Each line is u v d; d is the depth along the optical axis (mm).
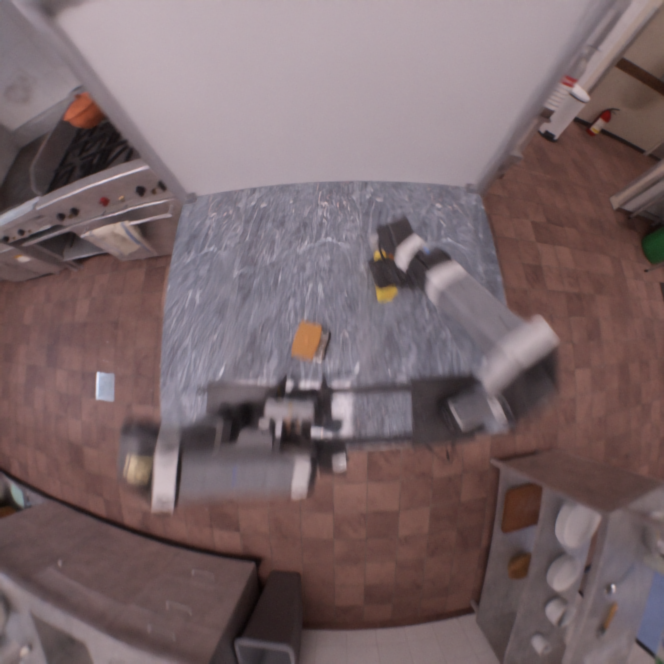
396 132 599
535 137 1857
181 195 758
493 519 1310
